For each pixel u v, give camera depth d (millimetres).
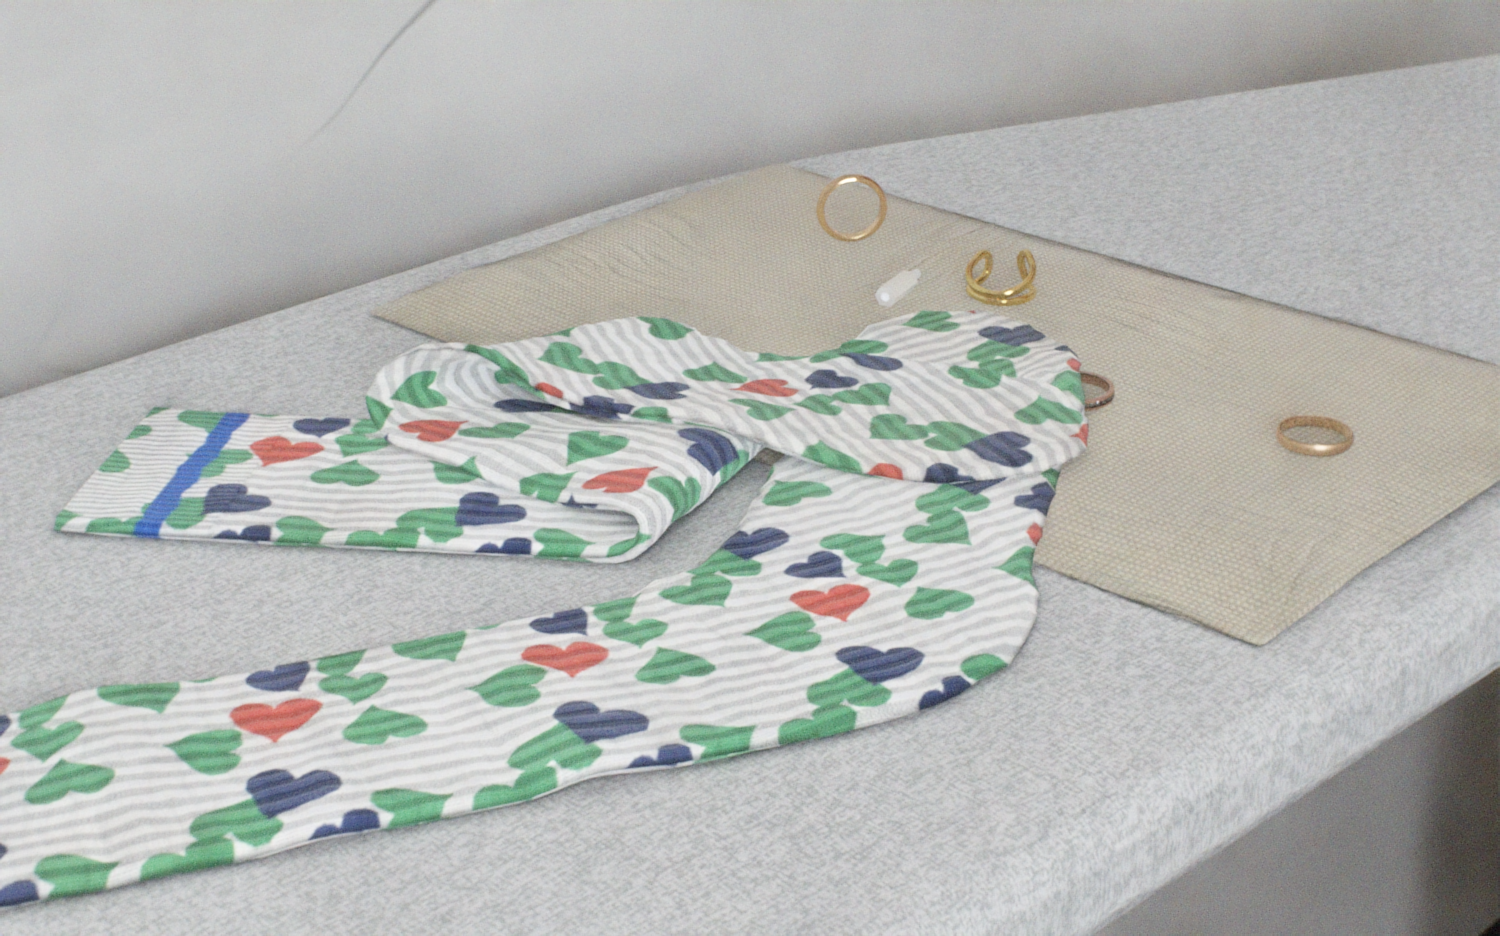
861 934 434
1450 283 711
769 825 465
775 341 673
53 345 702
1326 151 820
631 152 832
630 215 764
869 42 899
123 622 539
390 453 606
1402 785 1412
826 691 501
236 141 722
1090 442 612
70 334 705
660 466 575
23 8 663
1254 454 605
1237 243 742
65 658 525
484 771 475
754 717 492
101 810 462
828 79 890
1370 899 1426
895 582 543
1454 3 1172
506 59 782
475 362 627
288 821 459
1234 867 1298
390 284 720
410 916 440
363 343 680
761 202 773
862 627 525
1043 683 511
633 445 586
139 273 714
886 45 906
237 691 504
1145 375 649
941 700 501
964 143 832
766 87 869
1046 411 610
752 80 862
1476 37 1198
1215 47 1047
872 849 457
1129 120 852
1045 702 504
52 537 576
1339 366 651
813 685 503
